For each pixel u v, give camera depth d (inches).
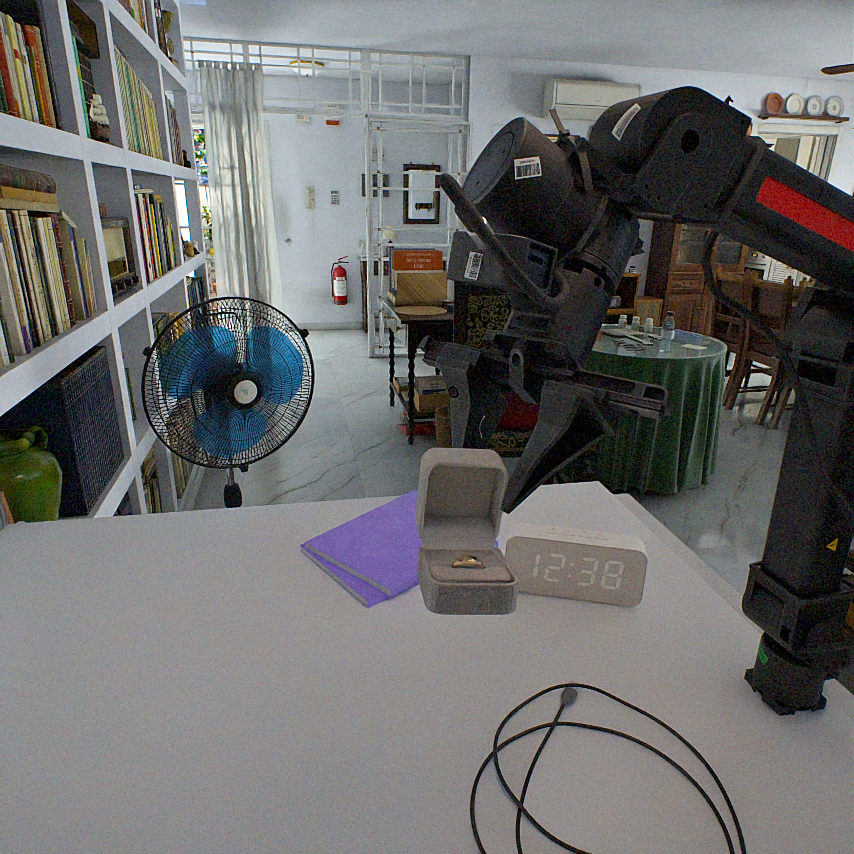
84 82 73.95
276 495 120.09
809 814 20.06
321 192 253.66
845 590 22.05
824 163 238.90
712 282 18.76
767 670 24.21
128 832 19.10
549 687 24.51
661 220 21.29
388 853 18.63
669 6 145.95
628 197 15.77
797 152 304.21
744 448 147.64
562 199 14.17
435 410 137.19
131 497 79.47
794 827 19.63
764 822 19.77
